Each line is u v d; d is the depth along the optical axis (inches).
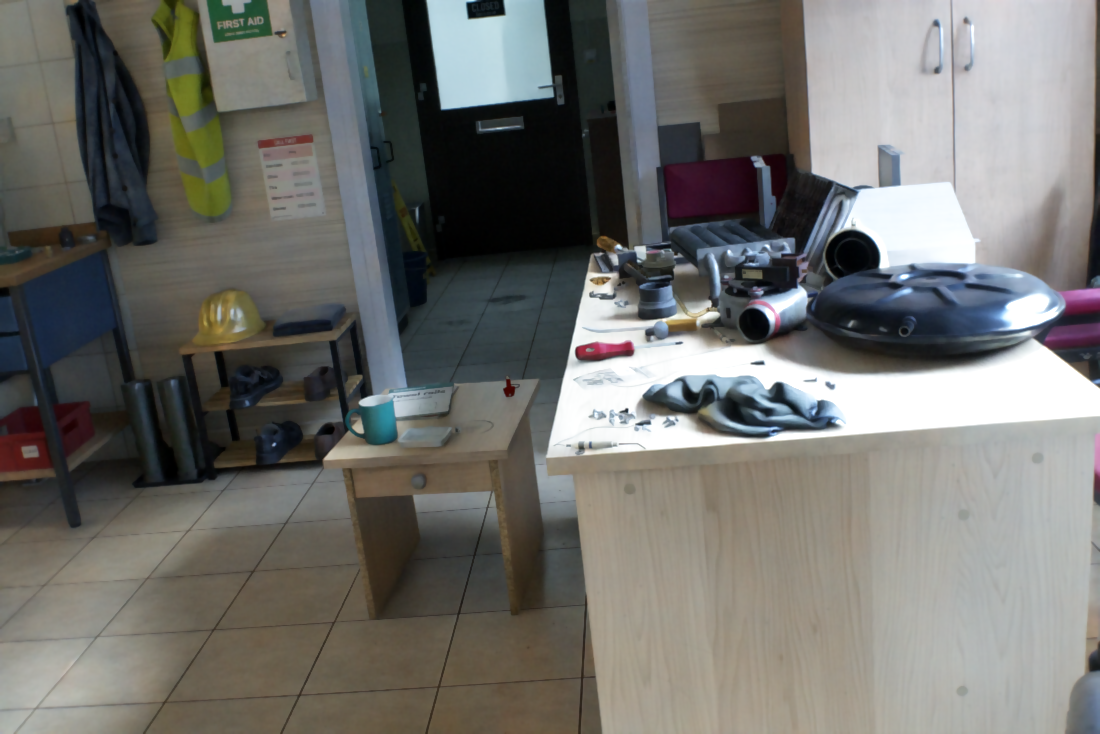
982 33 113.72
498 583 103.27
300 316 135.77
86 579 113.76
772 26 130.32
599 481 53.79
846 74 115.68
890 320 59.84
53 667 96.33
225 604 105.01
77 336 132.85
